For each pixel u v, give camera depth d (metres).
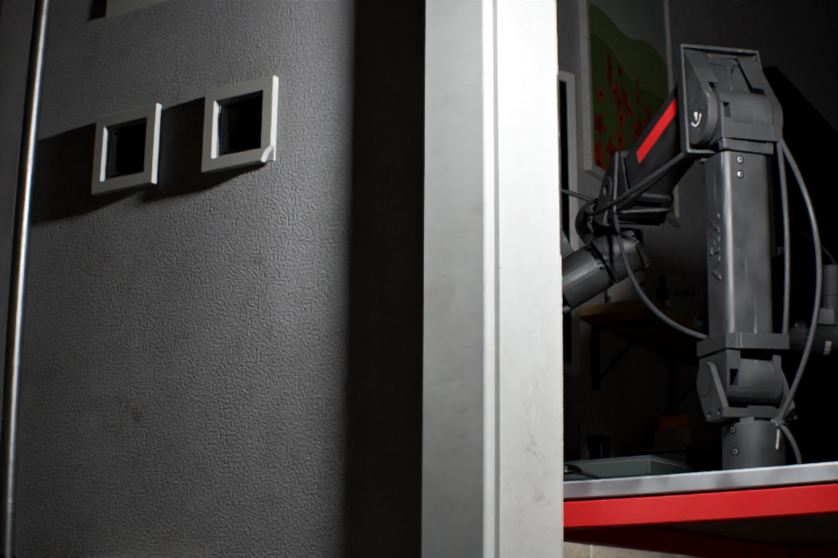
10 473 1.439
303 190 1.350
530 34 1.331
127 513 1.382
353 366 1.285
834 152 4.386
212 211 1.401
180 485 1.356
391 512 1.237
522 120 1.296
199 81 1.443
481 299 1.215
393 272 1.283
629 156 1.698
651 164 1.646
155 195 1.442
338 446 1.276
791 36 4.445
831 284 1.940
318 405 1.295
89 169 1.497
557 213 1.335
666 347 3.111
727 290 1.445
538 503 1.242
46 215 1.517
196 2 1.468
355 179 1.323
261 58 1.408
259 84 1.391
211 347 1.369
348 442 1.272
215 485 1.335
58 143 1.529
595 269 1.745
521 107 1.297
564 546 1.646
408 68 1.318
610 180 1.723
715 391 1.418
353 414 1.275
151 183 1.440
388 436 1.253
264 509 1.303
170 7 1.485
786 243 1.453
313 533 1.272
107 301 1.448
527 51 1.321
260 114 1.393
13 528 1.431
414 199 1.287
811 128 4.183
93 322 1.452
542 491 1.251
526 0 1.332
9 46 1.605
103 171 1.478
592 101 2.994
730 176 1.466
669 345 3.090
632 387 3.053
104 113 1.503
